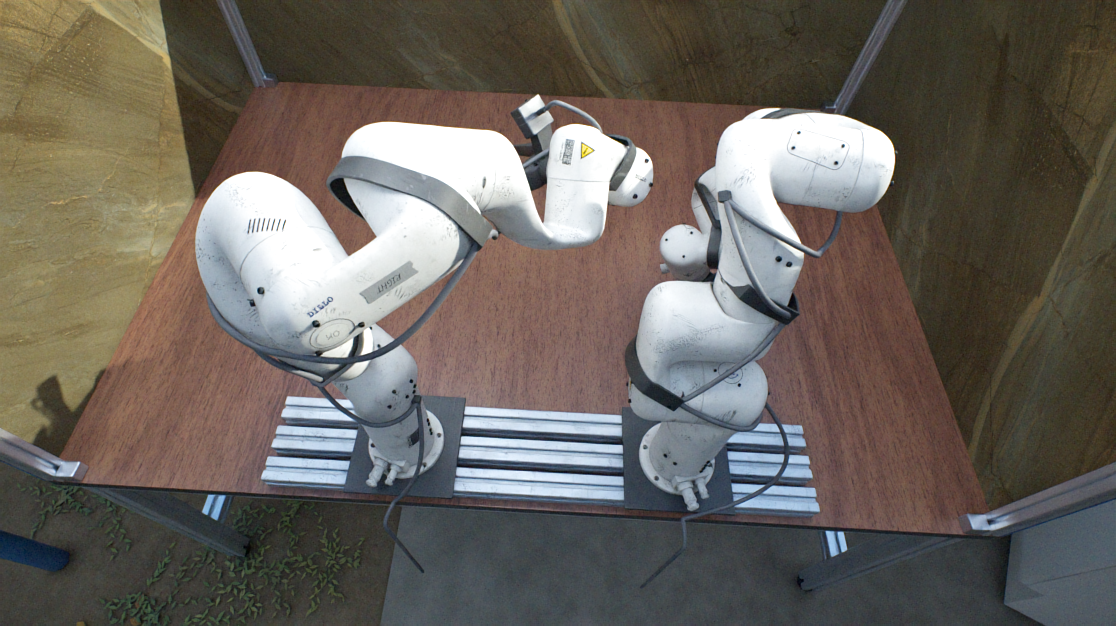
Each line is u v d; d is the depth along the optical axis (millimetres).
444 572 1571
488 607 1527
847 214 1370
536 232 622
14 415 919
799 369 1136
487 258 1274
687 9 1379
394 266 448
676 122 1544
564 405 1084
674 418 735
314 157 1440
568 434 1015
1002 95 1013
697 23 1406
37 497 1663
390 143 475
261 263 448
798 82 1524
